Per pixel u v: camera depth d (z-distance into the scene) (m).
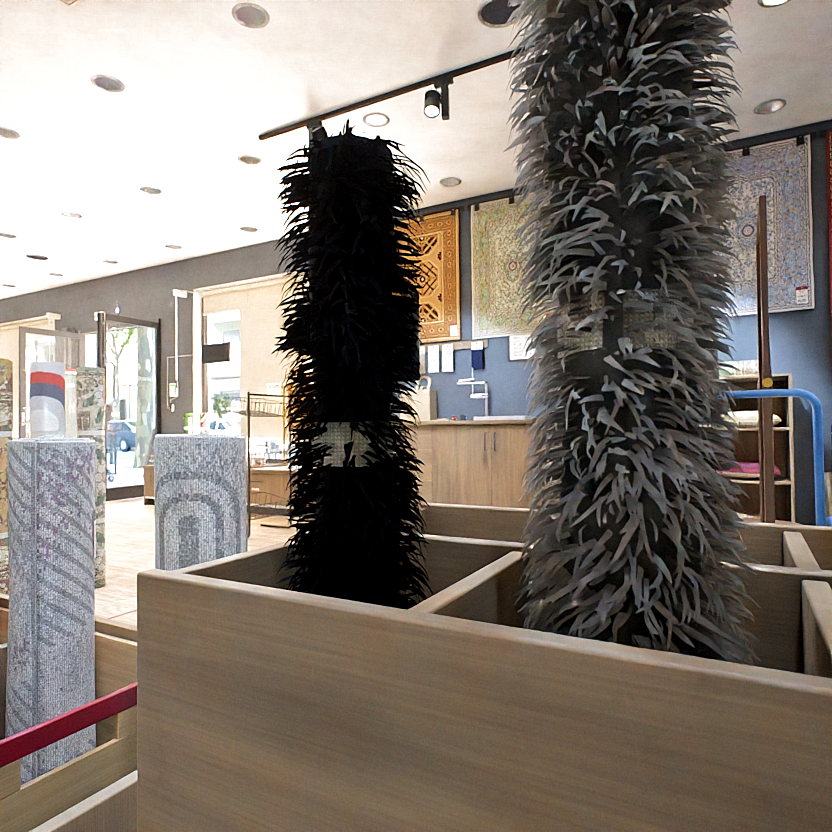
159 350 7.635
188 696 0.306
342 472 0.335
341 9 3.020
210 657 0.299
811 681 0.180
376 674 0.250
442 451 4.884
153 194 5.353
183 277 7.425
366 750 0.252
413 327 0.384
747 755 0.184
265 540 4.475
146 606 0.323
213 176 4.996
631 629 0.254
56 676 0.888
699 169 0.256
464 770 0.230
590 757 0.207
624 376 0.253
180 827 0.308
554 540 0.266
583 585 0.248
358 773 0.254
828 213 4.169
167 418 7.544
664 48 0.249
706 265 0.267
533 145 0.291
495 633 0.226
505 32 3.210
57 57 3.383
